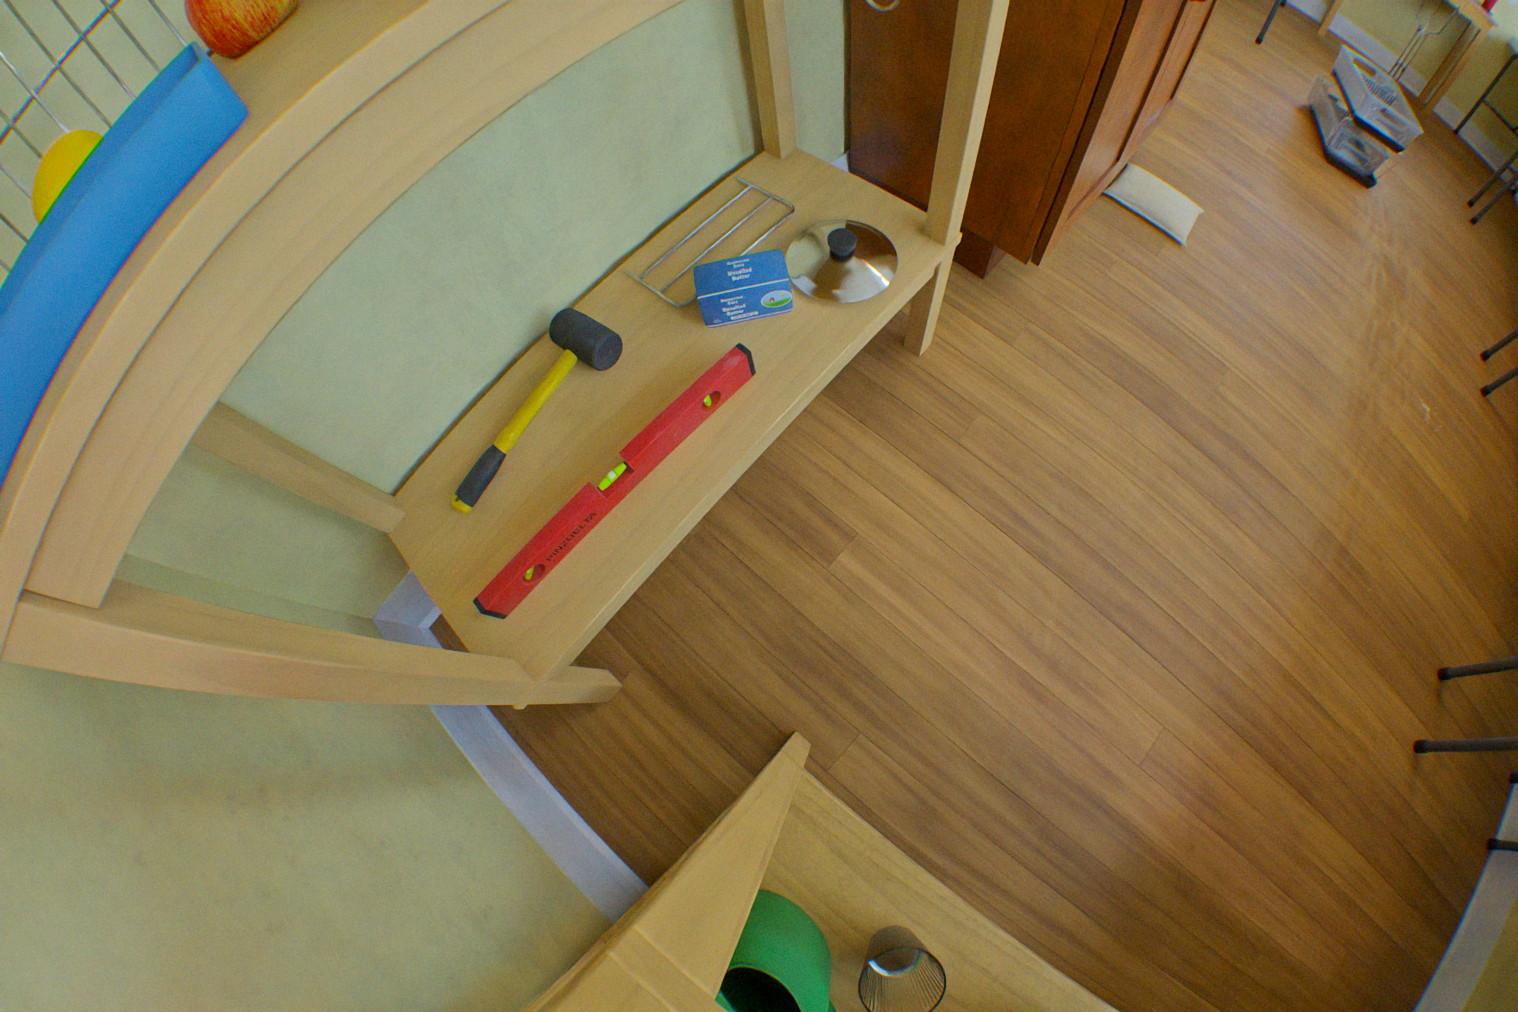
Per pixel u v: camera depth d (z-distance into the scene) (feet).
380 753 1.938
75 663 0.450
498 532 2.215
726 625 3.015
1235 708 2.612
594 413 2.343
